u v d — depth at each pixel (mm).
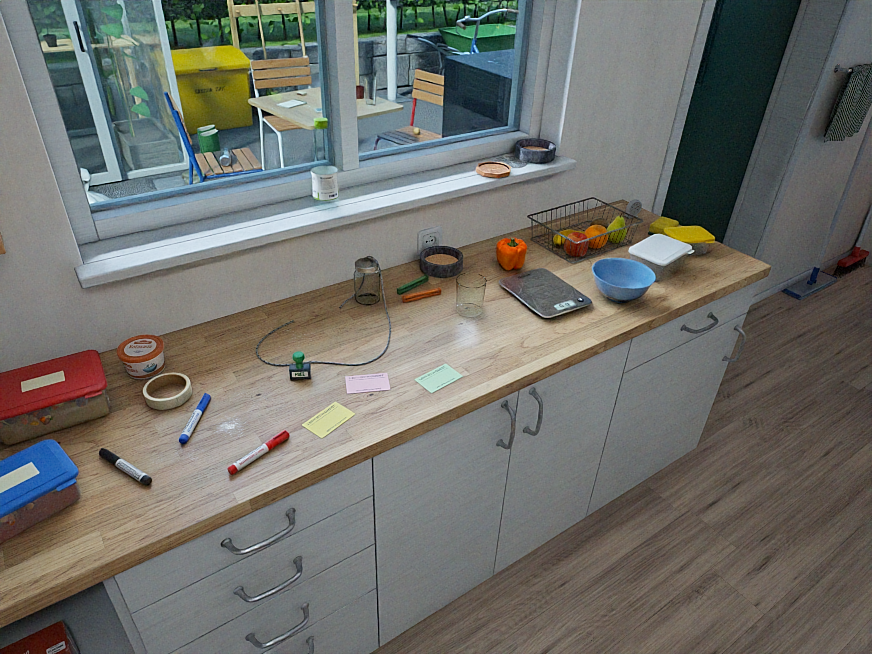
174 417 1275
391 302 1666
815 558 2101
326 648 1545
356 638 1605
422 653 1793
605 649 1820
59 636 1159
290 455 1199
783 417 2685
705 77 2536
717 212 3121
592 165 2124
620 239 1952
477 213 1925
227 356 1449
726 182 3030
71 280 1334
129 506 1088
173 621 1180
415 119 6168
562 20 1829
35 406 1173
